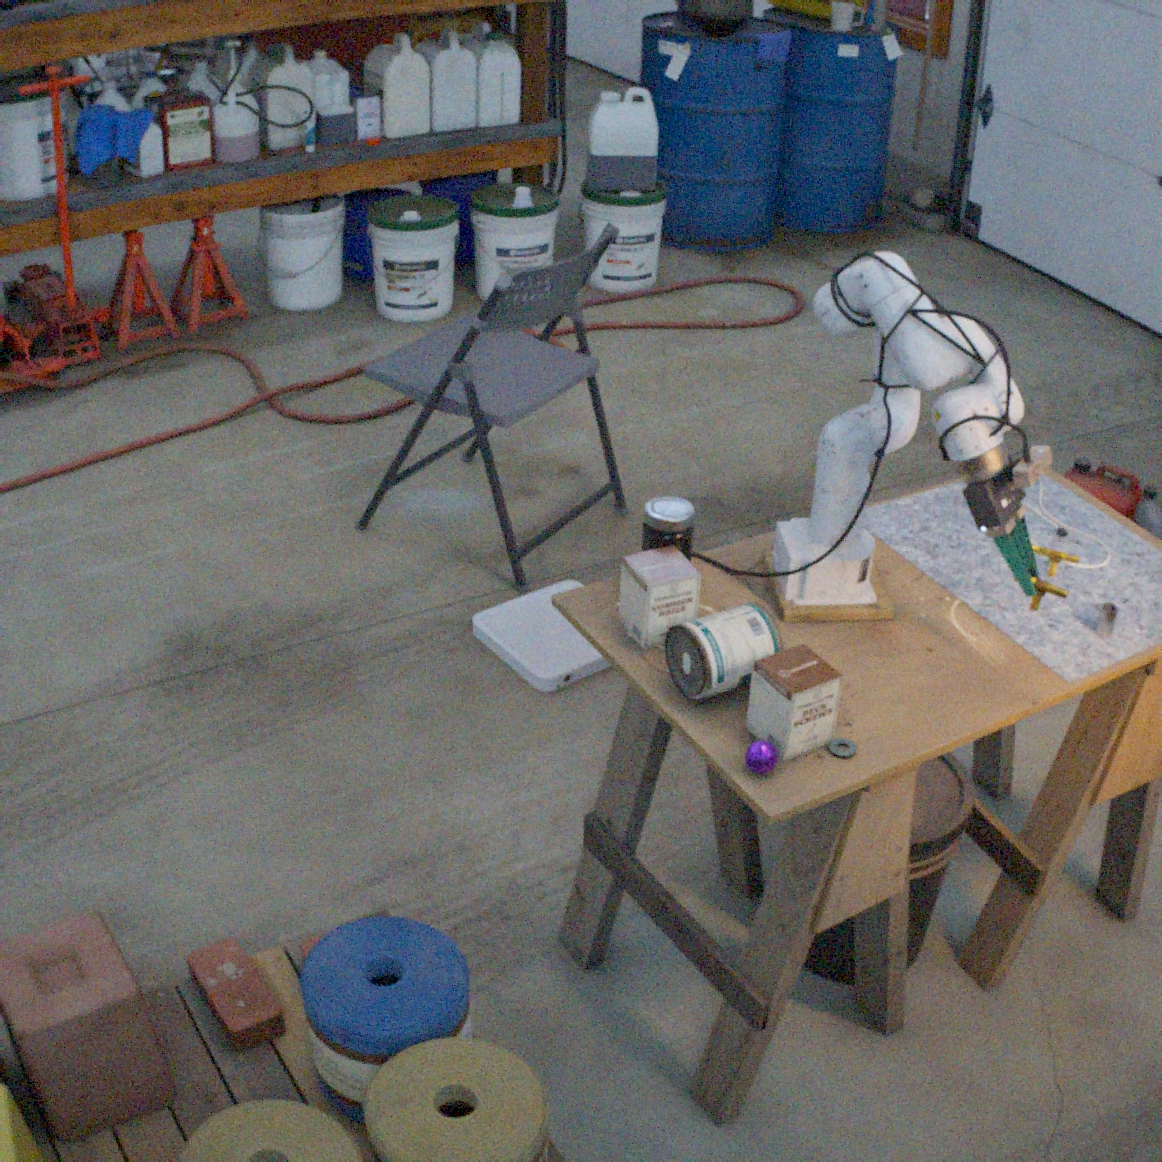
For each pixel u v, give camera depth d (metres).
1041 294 5.423
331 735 3.040
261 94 4.629
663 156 5.452
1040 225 5.528
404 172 4.842
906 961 2.505
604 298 5.071
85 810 2.793
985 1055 2.359
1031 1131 2.214
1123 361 4.918
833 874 1.995
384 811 2.849
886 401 2.076
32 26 3.921
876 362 2.119
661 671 2.037
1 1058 2.073
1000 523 1.881
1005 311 5.238
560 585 3.489
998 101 5.523
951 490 2.509
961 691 2.020
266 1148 1.750
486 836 2.803
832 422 2.061
